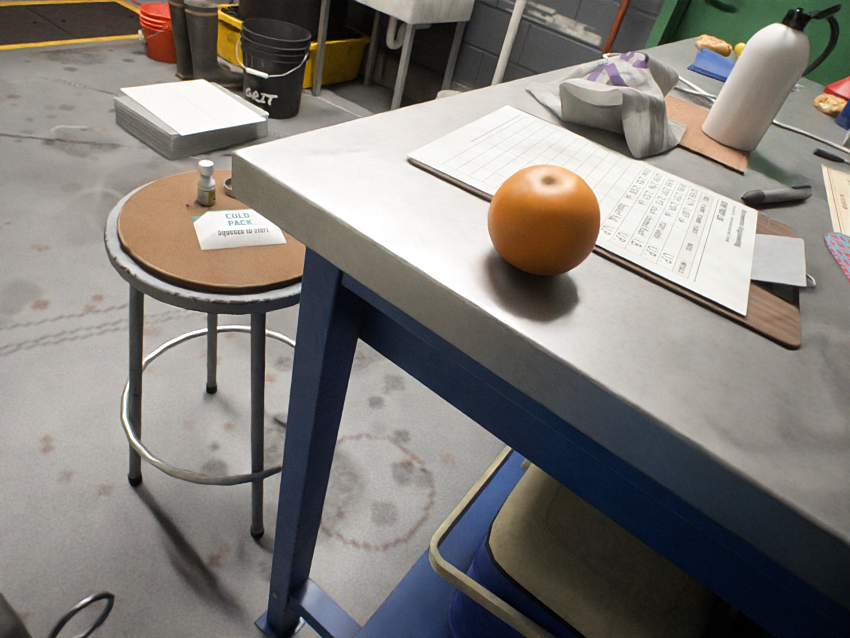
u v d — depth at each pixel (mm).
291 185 378
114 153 2040
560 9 2521
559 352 306
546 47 2630
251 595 1000
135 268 720
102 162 1976
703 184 571
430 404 1454
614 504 456
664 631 593
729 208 520
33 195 1741
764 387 325
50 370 1264
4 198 1697
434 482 1275
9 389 1202
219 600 981
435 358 510
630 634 589
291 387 572
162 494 1105
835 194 657
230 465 1190
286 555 776
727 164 633
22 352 1283
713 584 430
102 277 1533
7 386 1206
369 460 1280
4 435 1119
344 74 3126
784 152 752
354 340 547
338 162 420
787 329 377
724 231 475
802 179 673
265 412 1316
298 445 616
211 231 773
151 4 2780
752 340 361
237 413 1295
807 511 257
